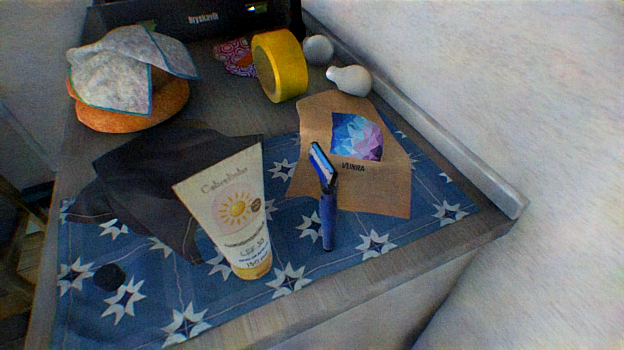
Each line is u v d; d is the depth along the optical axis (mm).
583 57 271
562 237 341
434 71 443
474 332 549
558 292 367
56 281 332
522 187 368
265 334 294
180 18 687
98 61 457
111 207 373
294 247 354
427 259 345
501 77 349
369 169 438
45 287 328
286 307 311
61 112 1063
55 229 378
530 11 300
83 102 455
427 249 353
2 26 862
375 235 365
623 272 295
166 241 341
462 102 413
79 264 343
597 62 263
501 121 367
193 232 340
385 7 500
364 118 442
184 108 549
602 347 338
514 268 418
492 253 448
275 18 773
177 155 441
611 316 318
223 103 558
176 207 356
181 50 522
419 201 399
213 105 554
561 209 332
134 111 470
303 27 711
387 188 403
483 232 368
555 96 303
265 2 675
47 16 887
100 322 301
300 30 709
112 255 351
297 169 435
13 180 1145
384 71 557
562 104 299
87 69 466
